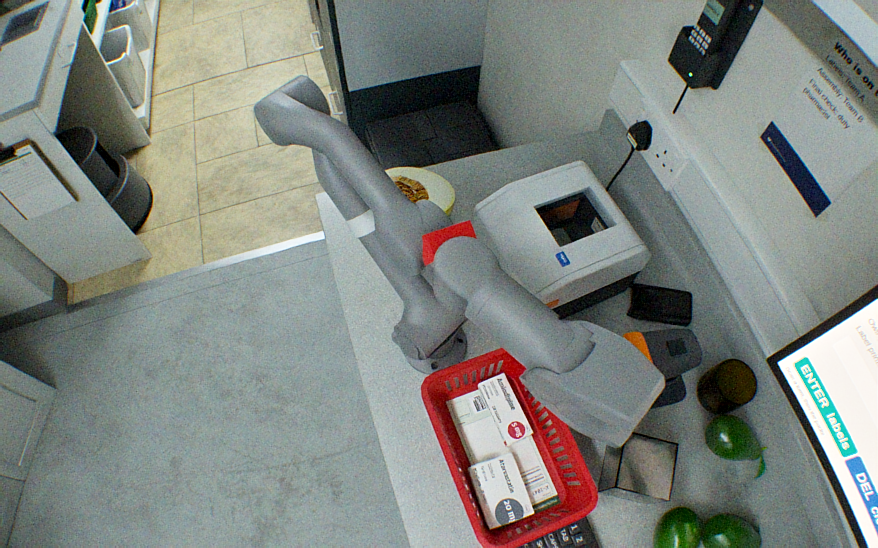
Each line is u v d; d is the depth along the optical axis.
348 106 1.690
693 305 0.876
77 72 1.770
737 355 0.817
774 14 0.556
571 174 0.788
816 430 0.498
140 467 1.580
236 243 1.996
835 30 0.473
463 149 1.638
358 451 1.637
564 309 0.806
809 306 0.644
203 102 2.381
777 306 0.667
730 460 0.748
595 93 1.069
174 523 1.502
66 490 1.521
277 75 2.466
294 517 1.533
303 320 1.848
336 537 1.509
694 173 0.774
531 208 0.756
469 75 1.724
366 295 0.875
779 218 0.671
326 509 1.548
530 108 1.425
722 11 0.599
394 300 0.871
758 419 0.779
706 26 0.641
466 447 0.756
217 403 1.696
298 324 1.840
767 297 0.684
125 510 1.508
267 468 1.601
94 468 1.566
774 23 0.562
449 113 1.714
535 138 1.456
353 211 0.638
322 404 1.707
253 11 2.752
